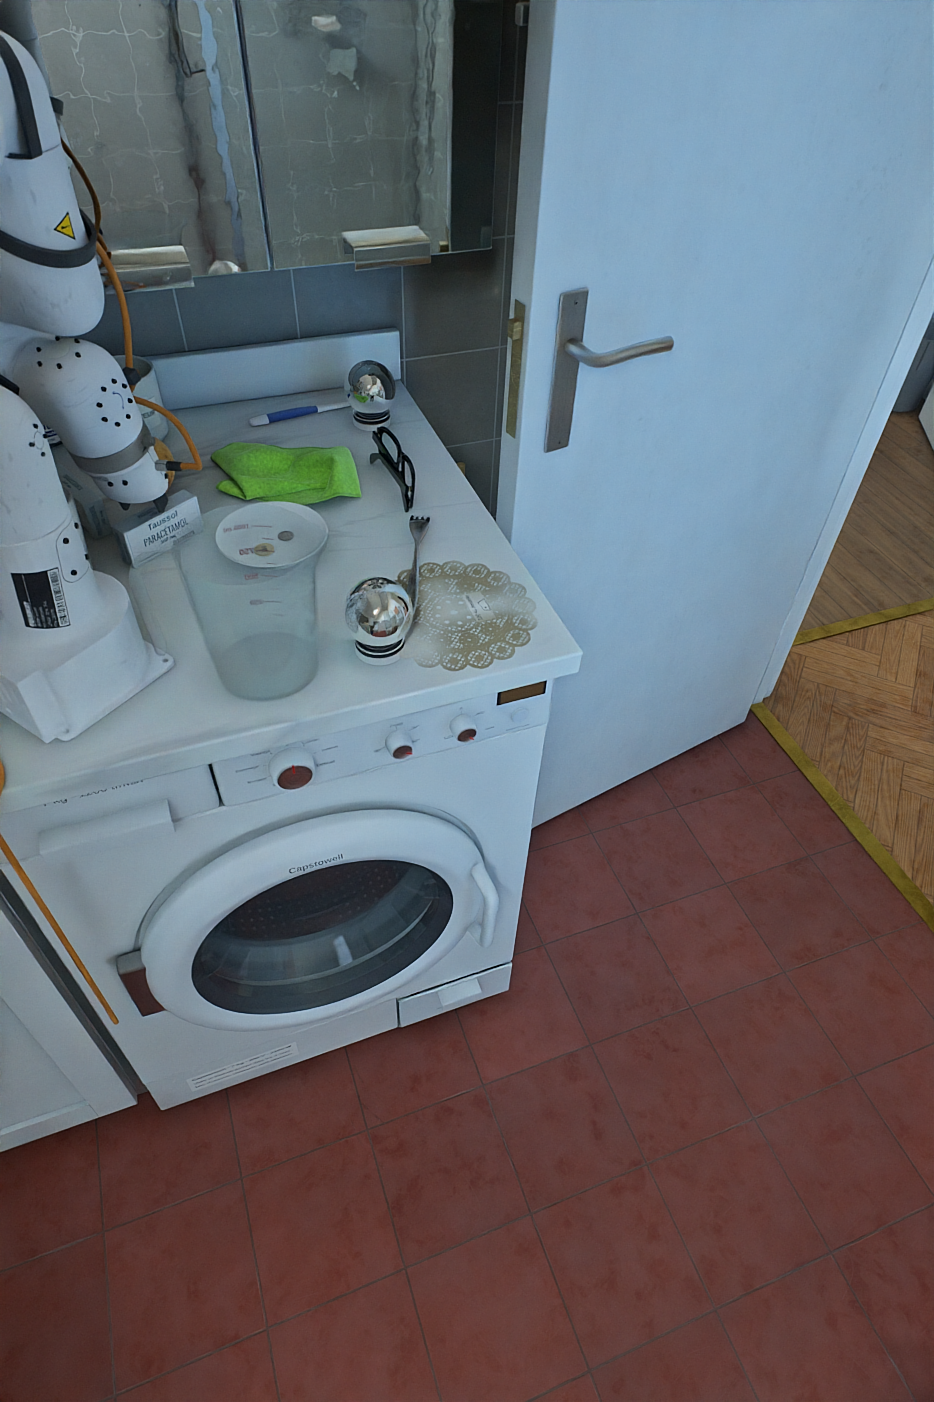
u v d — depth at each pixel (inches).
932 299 55.43
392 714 32.84
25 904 35.83
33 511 26.22
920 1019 60.66
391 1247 50.10
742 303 44.39
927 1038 59.74
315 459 41.35
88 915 37.77
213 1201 51.42
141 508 39.97
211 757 30.98
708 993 61.37
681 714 71.30
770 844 70.38
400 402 47.75
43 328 28.53
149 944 39.14
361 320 47.11
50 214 26.39
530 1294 48.79
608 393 43.37
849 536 100.60
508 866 48.08
